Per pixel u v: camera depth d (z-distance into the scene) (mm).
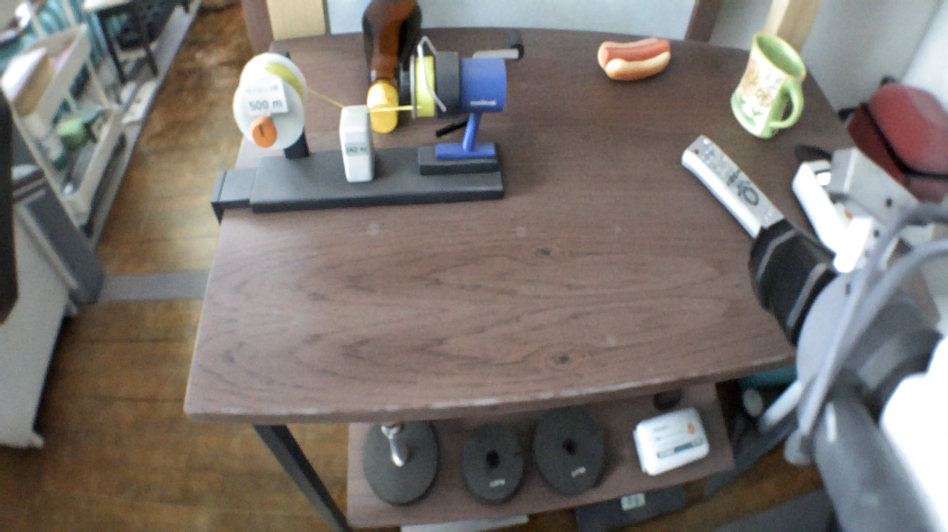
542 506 886
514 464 895
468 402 395
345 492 1030
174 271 1296
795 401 976
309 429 1098
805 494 1037
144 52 1704
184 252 1332
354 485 888
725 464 928
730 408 1165
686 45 701
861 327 178
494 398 398
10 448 953
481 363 413
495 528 1010
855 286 172
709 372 417
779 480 1060
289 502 1006
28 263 973
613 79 632
